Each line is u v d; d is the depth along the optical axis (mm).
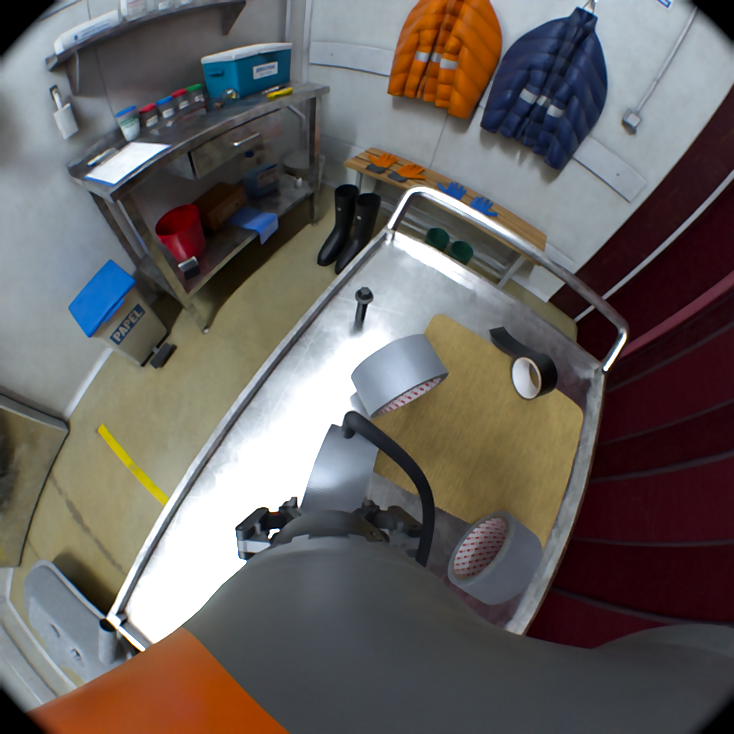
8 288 443
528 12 399
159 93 581
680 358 639
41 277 594
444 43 670
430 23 580
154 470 1012
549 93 658
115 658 416
